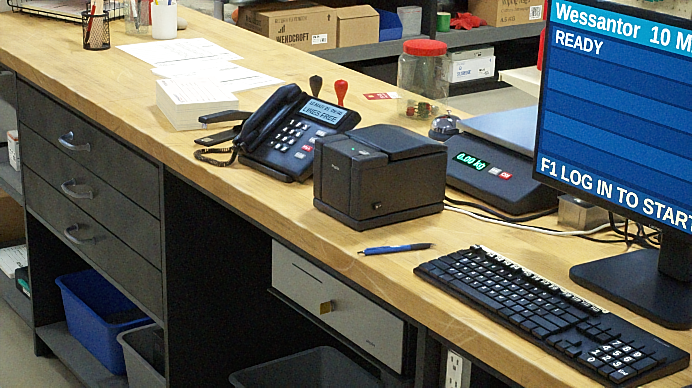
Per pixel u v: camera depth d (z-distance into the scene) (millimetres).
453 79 6378
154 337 3035
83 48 3176
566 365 1543
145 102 2688
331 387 2833
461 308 1698
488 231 1988
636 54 1692
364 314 1935
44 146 3074
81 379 3176
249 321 2739
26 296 3633
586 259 1884
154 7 3276
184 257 2574
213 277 2638
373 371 3035
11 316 3726
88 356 3285
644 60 1681
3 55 3158
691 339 1625
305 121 2262
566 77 1819
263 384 2744
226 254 2639
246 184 2178
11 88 3734
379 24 6166
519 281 1729
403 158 1969
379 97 2781
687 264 1752
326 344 2907
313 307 2072
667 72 1650
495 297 1686
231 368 2752
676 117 1652
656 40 1656
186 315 2627
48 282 3422
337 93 2610
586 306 1649
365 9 5888
